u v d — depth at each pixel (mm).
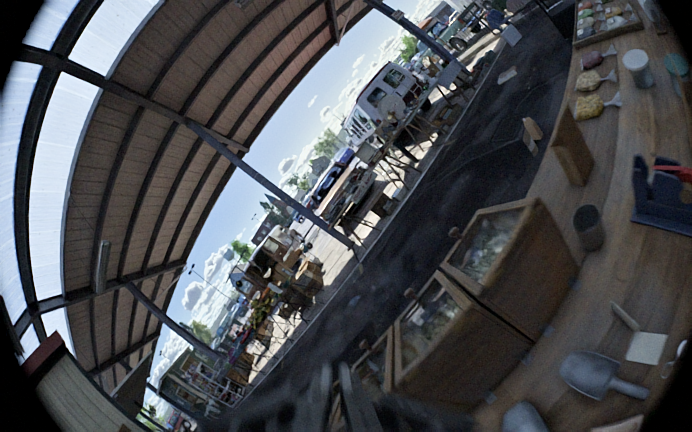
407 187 4034
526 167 1698
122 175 3255
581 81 449
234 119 6016
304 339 3721
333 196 6059
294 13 4760
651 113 164
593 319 218
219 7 2799
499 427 233
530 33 2783
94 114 1812
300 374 2888
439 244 2302
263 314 4076
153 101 3094
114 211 3384
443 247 2209
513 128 2173
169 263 6725
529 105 2050
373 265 3393
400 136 7910
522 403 233
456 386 290
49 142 1087
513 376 300
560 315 295
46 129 926
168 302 7522
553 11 1481
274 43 5003
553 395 194
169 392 5267
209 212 7402
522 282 276
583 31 438
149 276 5388
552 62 1861
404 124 3878
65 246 1998
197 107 4396
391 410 86
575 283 299
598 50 383
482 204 2038
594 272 267
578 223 328
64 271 1898
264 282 9068
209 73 3933
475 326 272
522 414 216
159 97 3191
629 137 252
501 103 2717
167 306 7532
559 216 426
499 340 287
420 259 2439
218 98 4880
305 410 76
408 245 2871
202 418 54
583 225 328
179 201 5776
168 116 3468
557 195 460
